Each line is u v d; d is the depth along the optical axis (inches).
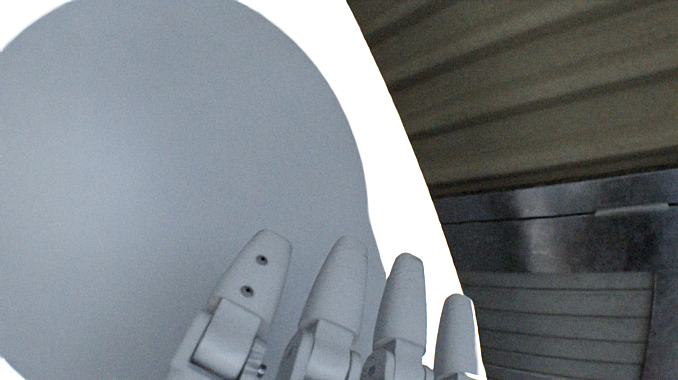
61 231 5.50
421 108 17.63
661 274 9.88
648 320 10.99
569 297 14.65
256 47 9.03
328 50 10.68
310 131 9.89
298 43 9.96
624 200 10.58
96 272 5.90
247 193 8.48
